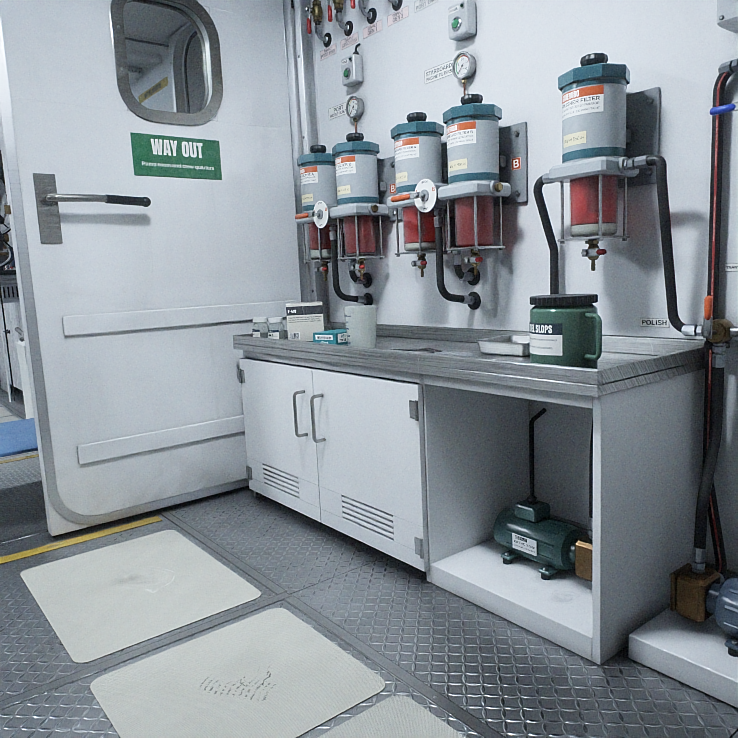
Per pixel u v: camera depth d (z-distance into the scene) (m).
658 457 1.330
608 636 1.269
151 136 2.091
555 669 1.254
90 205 1.998
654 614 1.377
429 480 1.591
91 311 2.026
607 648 1.271
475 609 1.489
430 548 1.613
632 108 1.450
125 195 2.059
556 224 1.653
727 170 1.322
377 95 2.119
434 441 1.590
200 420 2.280
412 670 1.271
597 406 1.192
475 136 1.633
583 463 1.694
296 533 1.980
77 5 1.928
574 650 1.303
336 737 1.094
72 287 1.986
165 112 2.106
